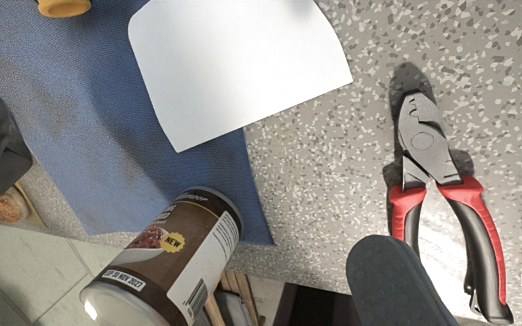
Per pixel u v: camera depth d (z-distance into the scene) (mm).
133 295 142
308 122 170
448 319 64
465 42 123
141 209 286
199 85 178
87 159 278
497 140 137
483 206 143
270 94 165
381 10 128
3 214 362
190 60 172
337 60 144
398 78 140
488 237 148
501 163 142
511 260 166
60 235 404
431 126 134
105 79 214
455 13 119
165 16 163
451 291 194
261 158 197
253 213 227
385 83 143
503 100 128
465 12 118
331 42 141
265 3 142
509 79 124
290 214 214
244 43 156
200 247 183
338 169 179
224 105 179
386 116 151
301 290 758
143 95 207
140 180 262
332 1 134
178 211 201
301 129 174
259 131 186
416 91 131
